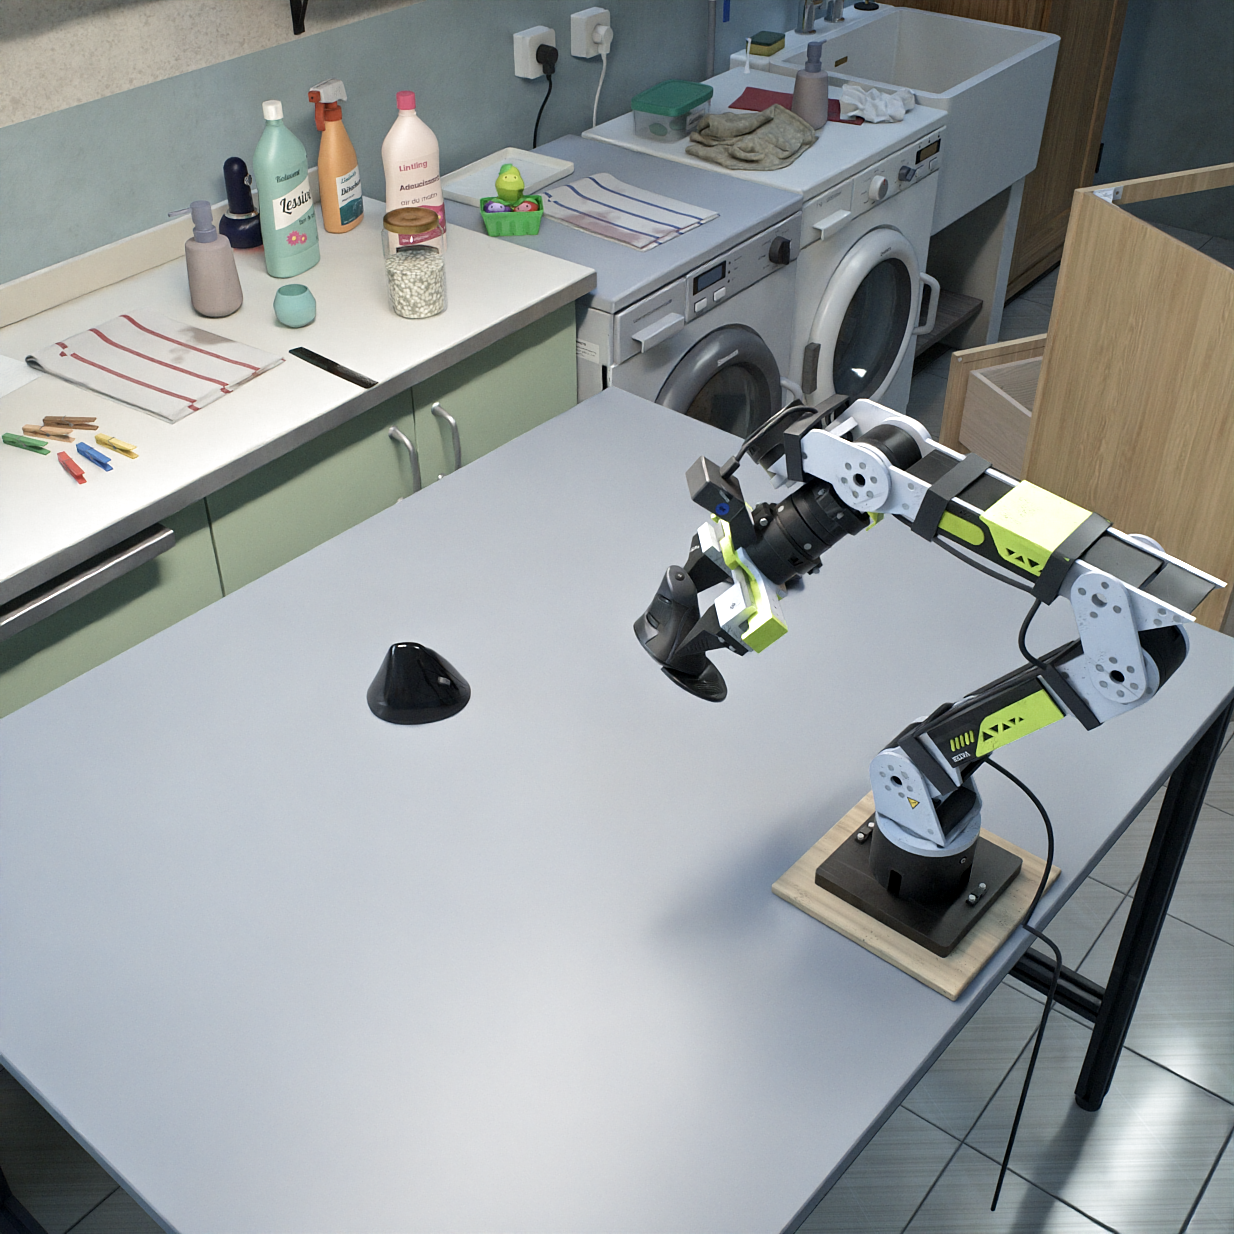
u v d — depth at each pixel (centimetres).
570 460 202.6
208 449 195.3
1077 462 296.5
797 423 119.8
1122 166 490.7
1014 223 394.6
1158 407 270.5
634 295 249.2
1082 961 240.4
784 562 123.4
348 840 144.3
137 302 232.2
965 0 383.2
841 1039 125.2
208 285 223.0
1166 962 239.9
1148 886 189.9
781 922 135.7
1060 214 437.7
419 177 236.0
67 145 224.0
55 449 195.4
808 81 304.9
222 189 250.1
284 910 137.0
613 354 252.8
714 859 142.1
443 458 234.4
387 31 266.3
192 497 190.4
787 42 361.4
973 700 118.5
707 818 146.6
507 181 263.0
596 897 138.2
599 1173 115.1
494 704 160.8
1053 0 375.3
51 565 176.5
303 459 209.3
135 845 143.8
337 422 206.7
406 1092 121.1
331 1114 119.4
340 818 146.7
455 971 131.2
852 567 181.7
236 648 168.9
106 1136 117.8
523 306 230.9
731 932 134.8
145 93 231.4
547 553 184.3
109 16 221.7
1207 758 174.6
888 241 315.4
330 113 244.4
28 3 210.9
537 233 266.4
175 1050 124.5
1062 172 424.9
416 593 177.5
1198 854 259.3
